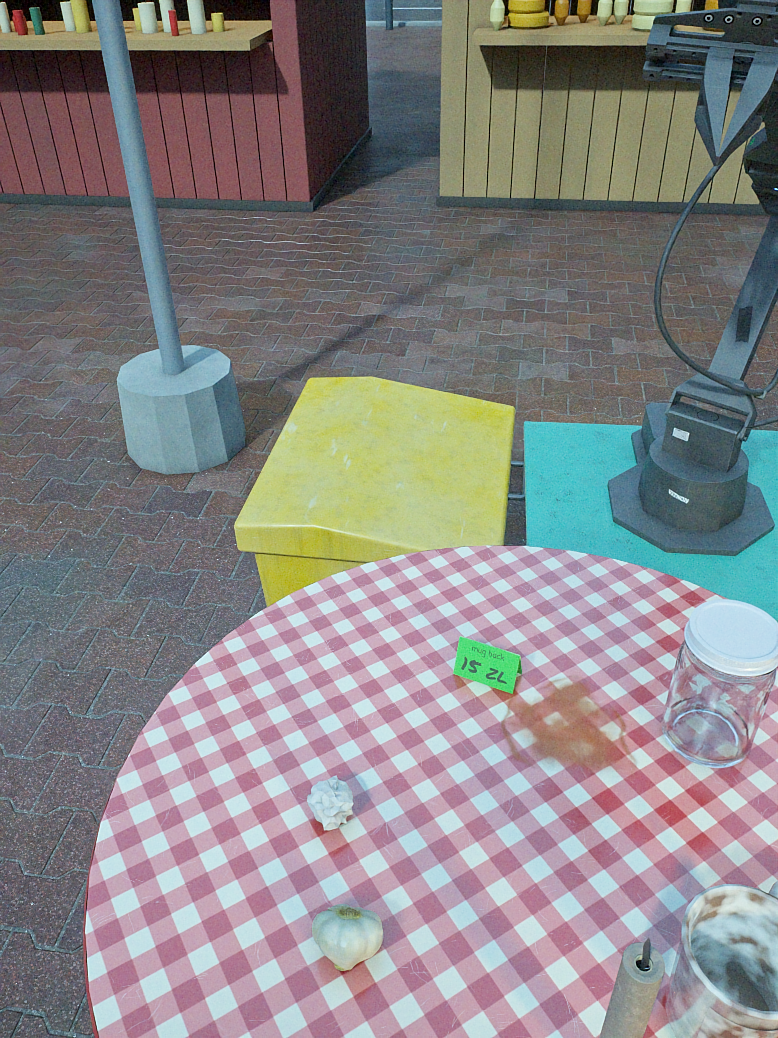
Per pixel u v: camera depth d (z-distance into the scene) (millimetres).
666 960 601
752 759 736
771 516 1120
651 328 3933
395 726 773
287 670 831
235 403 3069
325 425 2078
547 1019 571
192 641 2354
